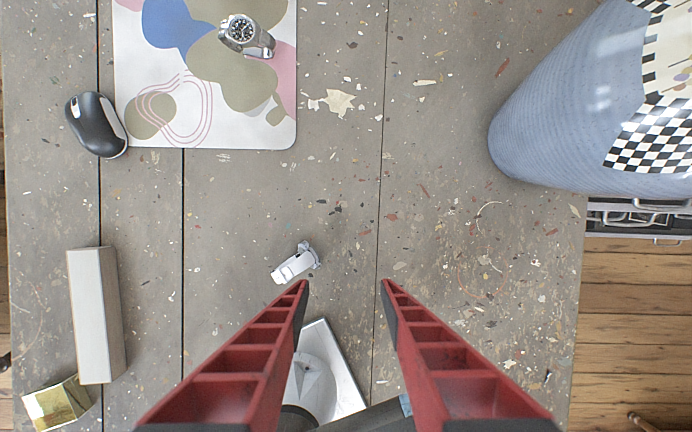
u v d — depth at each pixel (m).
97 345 0.368
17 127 0.374
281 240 0.398
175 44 0.373
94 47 0.372
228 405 0.074
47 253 0.385
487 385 0.074
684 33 0.166
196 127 0.381
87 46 0.371
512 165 0.350
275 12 0.376
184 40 0.374
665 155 0.191
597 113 0.206
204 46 0.375
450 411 0.076
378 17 0.385
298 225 0.397
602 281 1.226
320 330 0.395
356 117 0.392
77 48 0.371
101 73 0.374
